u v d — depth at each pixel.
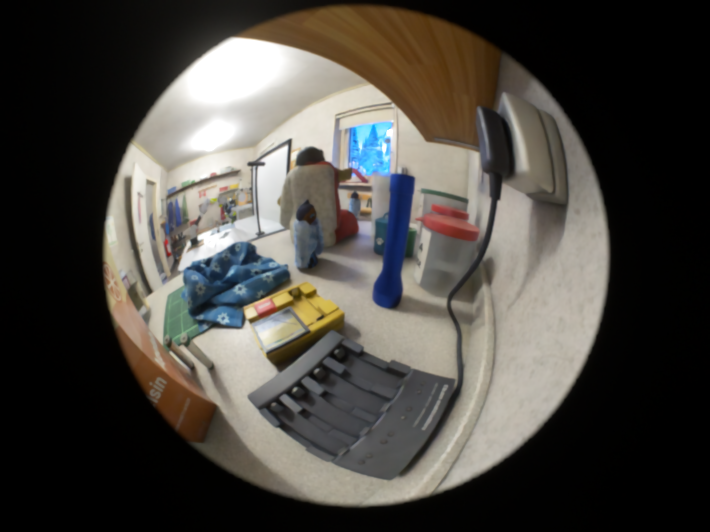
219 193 2.496
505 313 0.083
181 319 0.083
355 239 0.401
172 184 0.920
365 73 0.088
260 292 0.178
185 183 1.291
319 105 1.298
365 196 1.478
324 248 0.343
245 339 0.116
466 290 0.212
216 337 0.100
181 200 1.439
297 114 1.562
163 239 0.931
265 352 0.089
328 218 0.316
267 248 0.332
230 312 0.134
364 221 0.584
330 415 0.056
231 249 0.244
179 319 0.080
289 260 0.285
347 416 0.056
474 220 0.454
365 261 0.296
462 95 0.072
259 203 1.355
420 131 0.326
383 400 0.069
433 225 0.181
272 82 0.477
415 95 0.135
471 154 0.556
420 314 0.173
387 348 0.132
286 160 0.887
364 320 0.167
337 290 0.215
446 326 0.150
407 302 0.195
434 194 0.366
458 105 0.111
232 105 0.525
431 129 0.286
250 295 0.164
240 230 1.014
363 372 0.094
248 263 0.257
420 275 0.220
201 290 0.121
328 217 0.315
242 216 3.378
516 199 0.091
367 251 0.337
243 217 3.416
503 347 0.057
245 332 0.125
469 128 0.182
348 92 1.012
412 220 1.300
